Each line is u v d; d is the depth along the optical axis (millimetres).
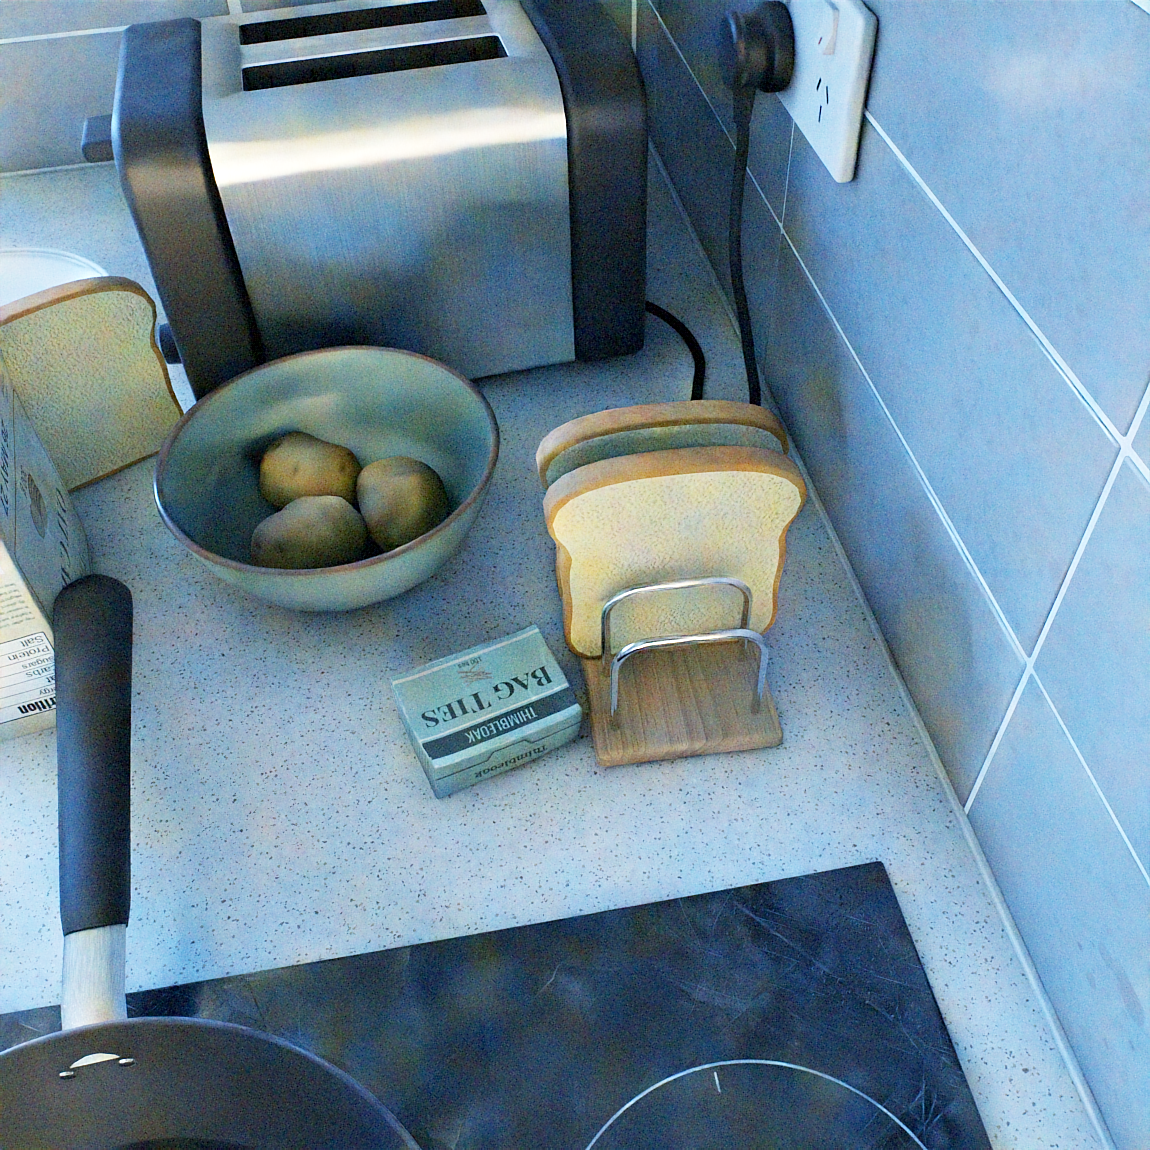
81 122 866
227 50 590
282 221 568
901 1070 398
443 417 601
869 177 475
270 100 547
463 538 540
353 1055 407
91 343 582
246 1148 381
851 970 424
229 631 554
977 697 443
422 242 596
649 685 513
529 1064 404
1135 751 336
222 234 564
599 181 594
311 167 552
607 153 584
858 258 501
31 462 521
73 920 390
